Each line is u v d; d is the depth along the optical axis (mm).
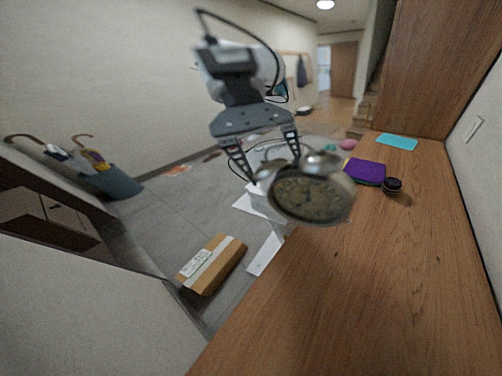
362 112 2542
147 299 588
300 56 3001
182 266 916
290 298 264
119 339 379
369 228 374
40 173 941
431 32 576
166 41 1459
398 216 401
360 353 212
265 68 225
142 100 1439
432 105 712
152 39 1381
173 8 1435
